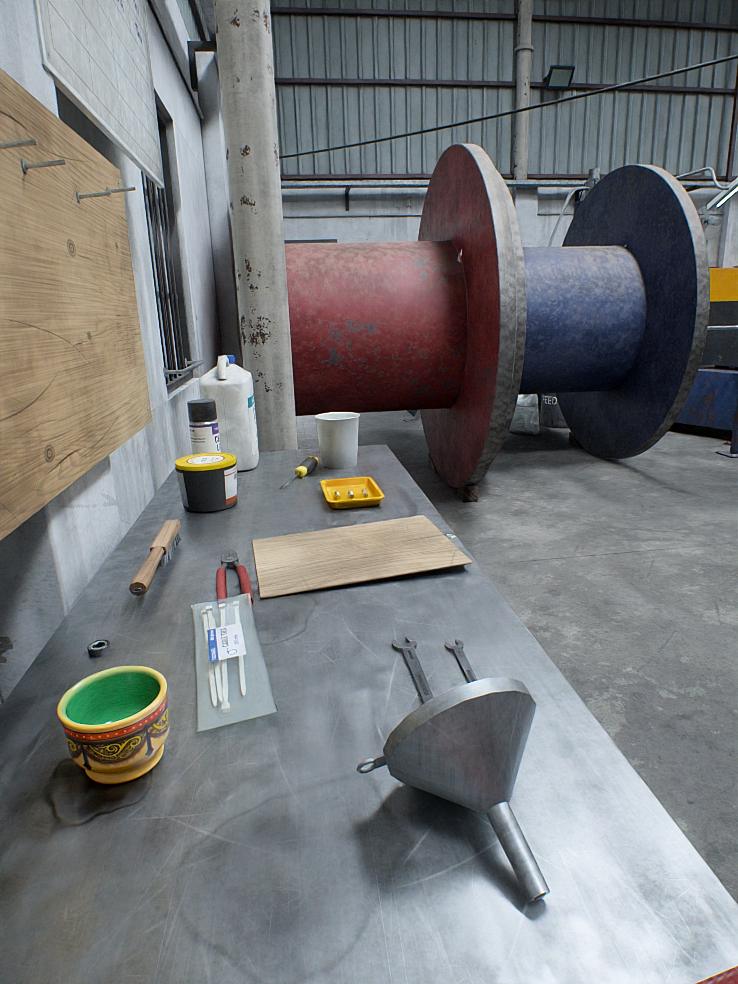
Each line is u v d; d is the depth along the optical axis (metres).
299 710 0.601
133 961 0.365
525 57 7.227
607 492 4.092
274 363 1.900
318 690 0.632
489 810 0.428
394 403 3.943
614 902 0.392
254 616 0.793
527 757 0.527
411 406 4.025
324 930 0.382
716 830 1.431
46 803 0.490
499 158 7.744
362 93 7.336
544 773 0.507
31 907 0.400
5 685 0.851
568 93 7.647
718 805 1.504
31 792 0.502
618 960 0.356
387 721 0.580
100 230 1.011
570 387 4.617
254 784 0.506
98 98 1.103
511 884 0.409
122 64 1.295
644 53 7.619
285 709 0.603
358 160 7.567
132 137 1.353
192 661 0.693
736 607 2.489
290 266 3.536
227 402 1.475
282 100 7.253
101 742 0.481
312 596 0.844
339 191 7.400
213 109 3.590
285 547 1.009
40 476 0.714
